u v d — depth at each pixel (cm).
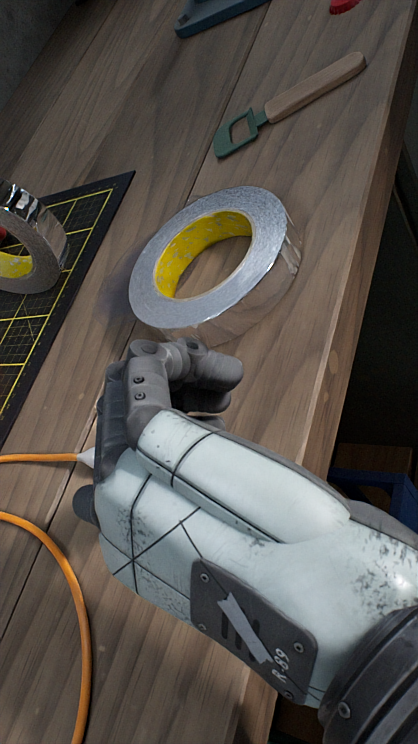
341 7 51.8
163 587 18.3
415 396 89.4
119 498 17.6
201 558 16.3
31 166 72.4
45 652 32.4
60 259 49.1
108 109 69.0
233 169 48.1
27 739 30.2
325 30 52.1
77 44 89.1
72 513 37.0
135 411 17.7
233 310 35.6
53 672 31.5
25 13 97.5
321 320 34.5
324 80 46.2
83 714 28.7
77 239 55.3
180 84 62.1
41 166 70.7
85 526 35.8
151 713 27.4
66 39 93.7
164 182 52.9
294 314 35.9
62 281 52.6
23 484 41.1
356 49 47.8
